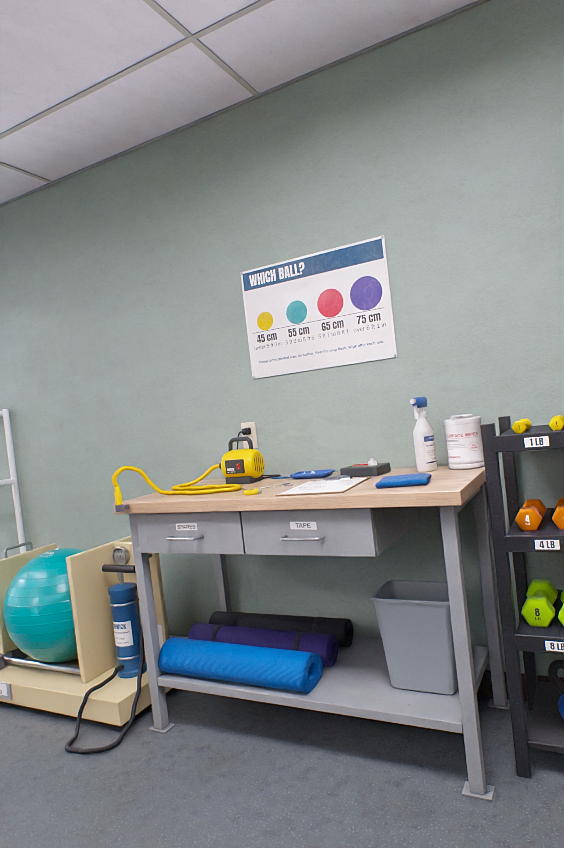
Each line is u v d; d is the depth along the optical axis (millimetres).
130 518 2118
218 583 2558
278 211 2359
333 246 2259
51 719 2310
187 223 2574
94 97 2237
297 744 1939
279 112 2324
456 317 2062
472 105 1983
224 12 1854
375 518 1688
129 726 2114
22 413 3184
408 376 2159
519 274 1954
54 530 3134
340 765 1798
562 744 1617
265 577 2522
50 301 3016
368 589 2299
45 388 3083
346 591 2345
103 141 2579
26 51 1930
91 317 2888
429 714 1665
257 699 1916
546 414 1948
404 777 1706
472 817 1514
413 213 2105
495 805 1548
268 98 2342
